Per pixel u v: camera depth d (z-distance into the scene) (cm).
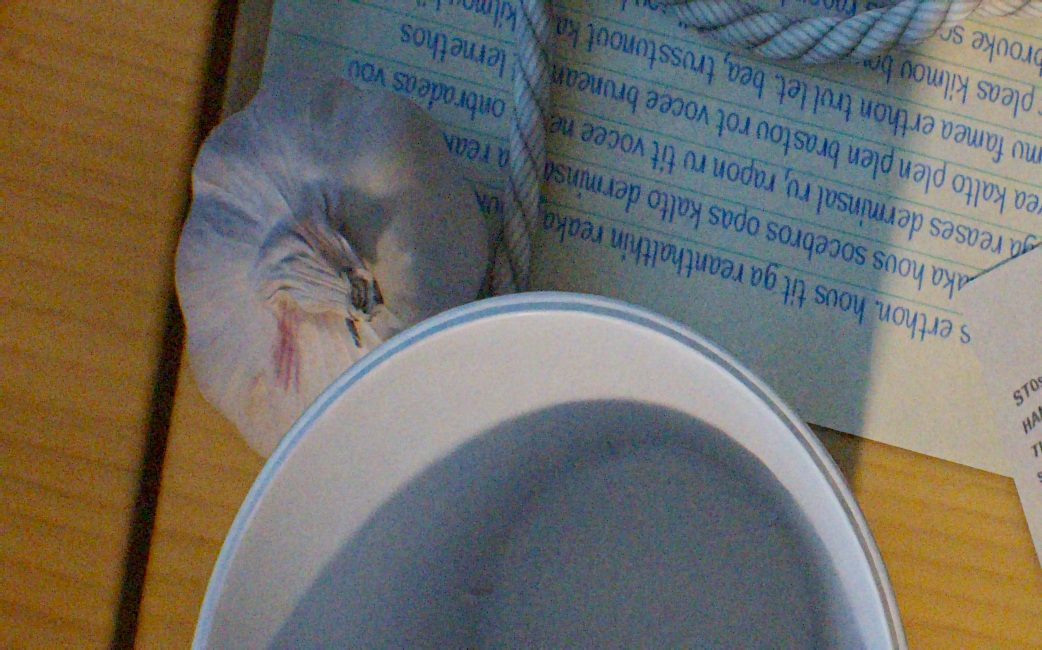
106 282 45.1
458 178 42.7
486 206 45.0
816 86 45.0
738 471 43.0
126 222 45.1
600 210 45.0
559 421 39.9
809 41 44.3
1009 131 45.0
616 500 44.5
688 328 31.4
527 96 44.4
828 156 45.0
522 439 39.9
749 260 45.0
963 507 45.0
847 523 31.3
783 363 44.9
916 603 44.9
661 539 44.5
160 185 45.1
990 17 44.6
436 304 42.1
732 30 44.5
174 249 45.2
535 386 36.4
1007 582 44.9
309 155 41.0
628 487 44.5
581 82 45.1
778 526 44.3
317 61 45.1
